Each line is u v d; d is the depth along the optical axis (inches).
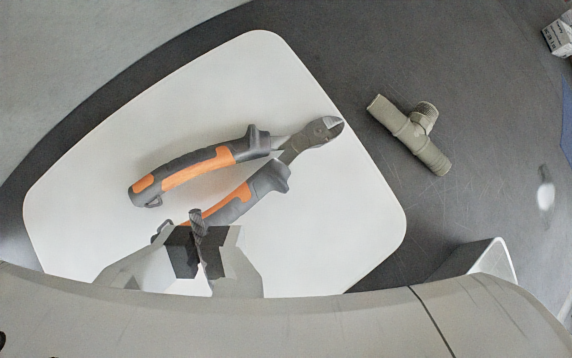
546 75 11.02
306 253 7.74
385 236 8.07
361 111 8.65
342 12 9.13
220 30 8.45
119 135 7.48
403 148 8.68
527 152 9.66
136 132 7.56
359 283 7.97
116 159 7.39
